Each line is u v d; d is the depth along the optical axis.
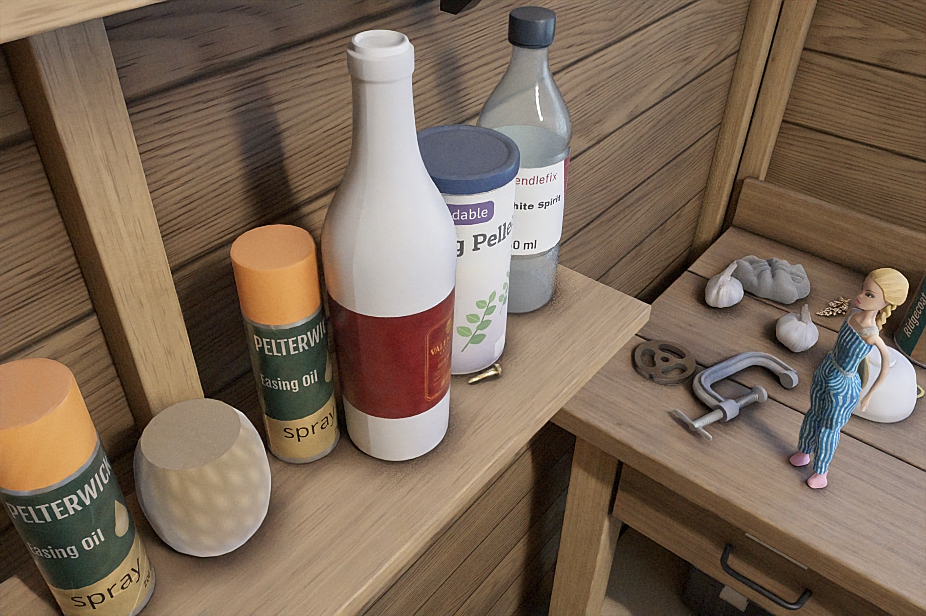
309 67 0.535
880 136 1.184
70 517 0.384
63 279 0.454
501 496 1.169
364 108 0.402
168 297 0.477
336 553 0.484
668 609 1.428
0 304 0.431
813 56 1.190
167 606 0.455
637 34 0.901
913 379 0.986
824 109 1.217
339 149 0.591
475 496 1.088
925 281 1.044
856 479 0.919
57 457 0.363
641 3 0.877
